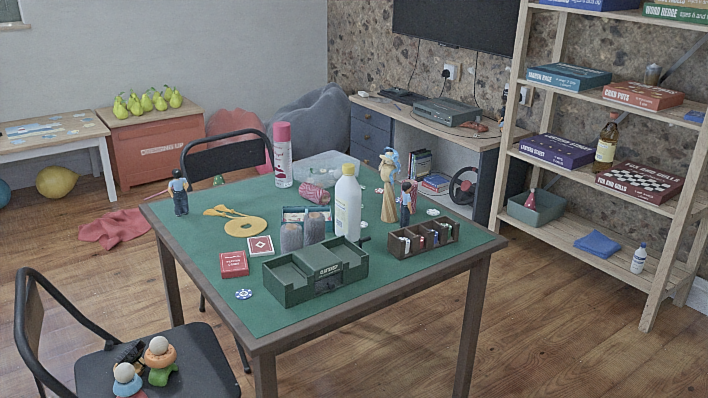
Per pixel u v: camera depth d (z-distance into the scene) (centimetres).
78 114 338.8
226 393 134.5
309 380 200.2
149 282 254.7
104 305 237.9
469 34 298.8
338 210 145.4
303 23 425.1
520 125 303.3
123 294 245.6
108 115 338.8
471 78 324.7
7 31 311.4
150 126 338.1
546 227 269.4
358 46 409.1
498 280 261.6
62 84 339.8
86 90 349.7
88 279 255.7
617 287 257.5
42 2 316.5
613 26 245.2
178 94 359.8
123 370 124.5
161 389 135.1
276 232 151.4
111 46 348.7
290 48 426.6
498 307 242.2
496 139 279.9
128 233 290.8
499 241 149.5
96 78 350.6
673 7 192.2
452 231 148.6
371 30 391.6
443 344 219.4
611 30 246.5
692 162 194.4
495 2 279.1
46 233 294.2
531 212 267.3
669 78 230.9
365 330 226.6
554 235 262.2
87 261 269.8
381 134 336.2
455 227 145.8
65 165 357.3
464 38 302.6
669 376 203.9
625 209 263.4
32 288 127.8
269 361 116.6
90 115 338.5
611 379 202.4
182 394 133.8
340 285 127.9
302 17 422.6
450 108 305.0
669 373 205.4
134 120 330.2
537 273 267.6
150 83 372.6
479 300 158.8
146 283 253.9
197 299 243.6
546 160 250.9
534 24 279.2
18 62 320.7
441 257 141.0
